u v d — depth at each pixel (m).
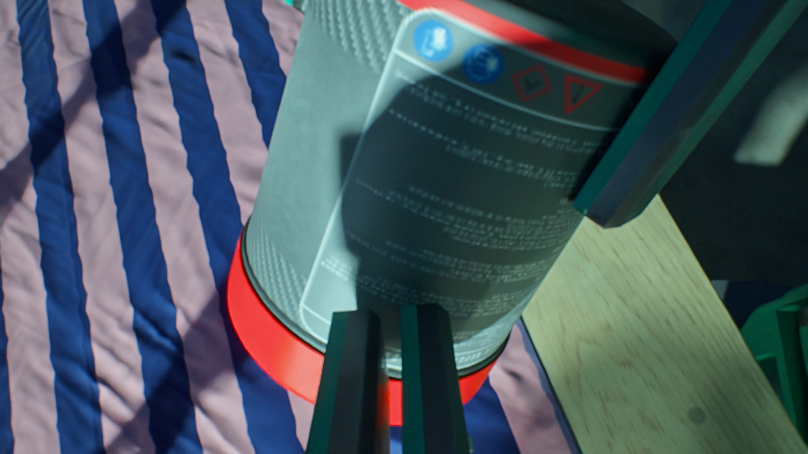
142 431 0.362
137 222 0.417
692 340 0.339
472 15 0.086
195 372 0.371
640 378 0.335
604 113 0.097
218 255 0.399
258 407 0.358
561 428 0.330
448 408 0.084
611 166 0.100
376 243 0.110
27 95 0.474
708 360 0.334
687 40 0.089
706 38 0.087
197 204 0.416
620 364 0.339
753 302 0.943
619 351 0.342
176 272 0.398
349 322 0.107
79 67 0.477
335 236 0.113
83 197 0.431
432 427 0.080
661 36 0.110
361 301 0.117
